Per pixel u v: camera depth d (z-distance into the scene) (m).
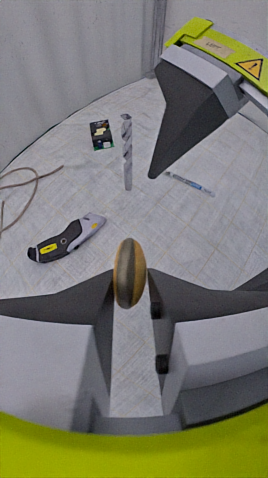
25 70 0.245
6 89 0.246
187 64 0.056
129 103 0.471
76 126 0.437
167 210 0.355
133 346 0.280
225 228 0.344
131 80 0.517
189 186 0.373
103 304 0.052
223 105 0.069
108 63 0.389
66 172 0.384
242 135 0.439
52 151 0.408
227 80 0.052
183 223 0.346
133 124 0.435
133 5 0.216
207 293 0.053
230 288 0.308
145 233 0.340
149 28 0.336
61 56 0.277
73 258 0.325
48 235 0.339
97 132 0.392
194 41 0.055
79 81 0.379
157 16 0.279
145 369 0.266
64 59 0.290
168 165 0.103
